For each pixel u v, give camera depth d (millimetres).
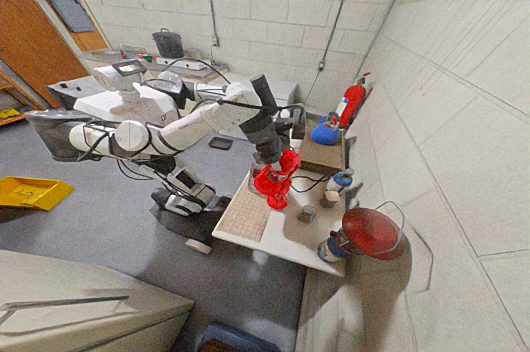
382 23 1551
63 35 2644
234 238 752
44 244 1318
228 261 1311
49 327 316
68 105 560
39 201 1450
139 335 578
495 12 439
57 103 2803
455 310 310
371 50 1650
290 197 933
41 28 2408
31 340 274
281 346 1000
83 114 457
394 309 434
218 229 777
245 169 2051
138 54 2172
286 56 1975
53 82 2685
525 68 331
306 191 947
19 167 1859
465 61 480
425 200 454
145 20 2095
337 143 1173
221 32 1968
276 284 1221
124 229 1440
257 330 1043
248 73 2255
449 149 435
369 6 1492
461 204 361
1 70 2279
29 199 1586
